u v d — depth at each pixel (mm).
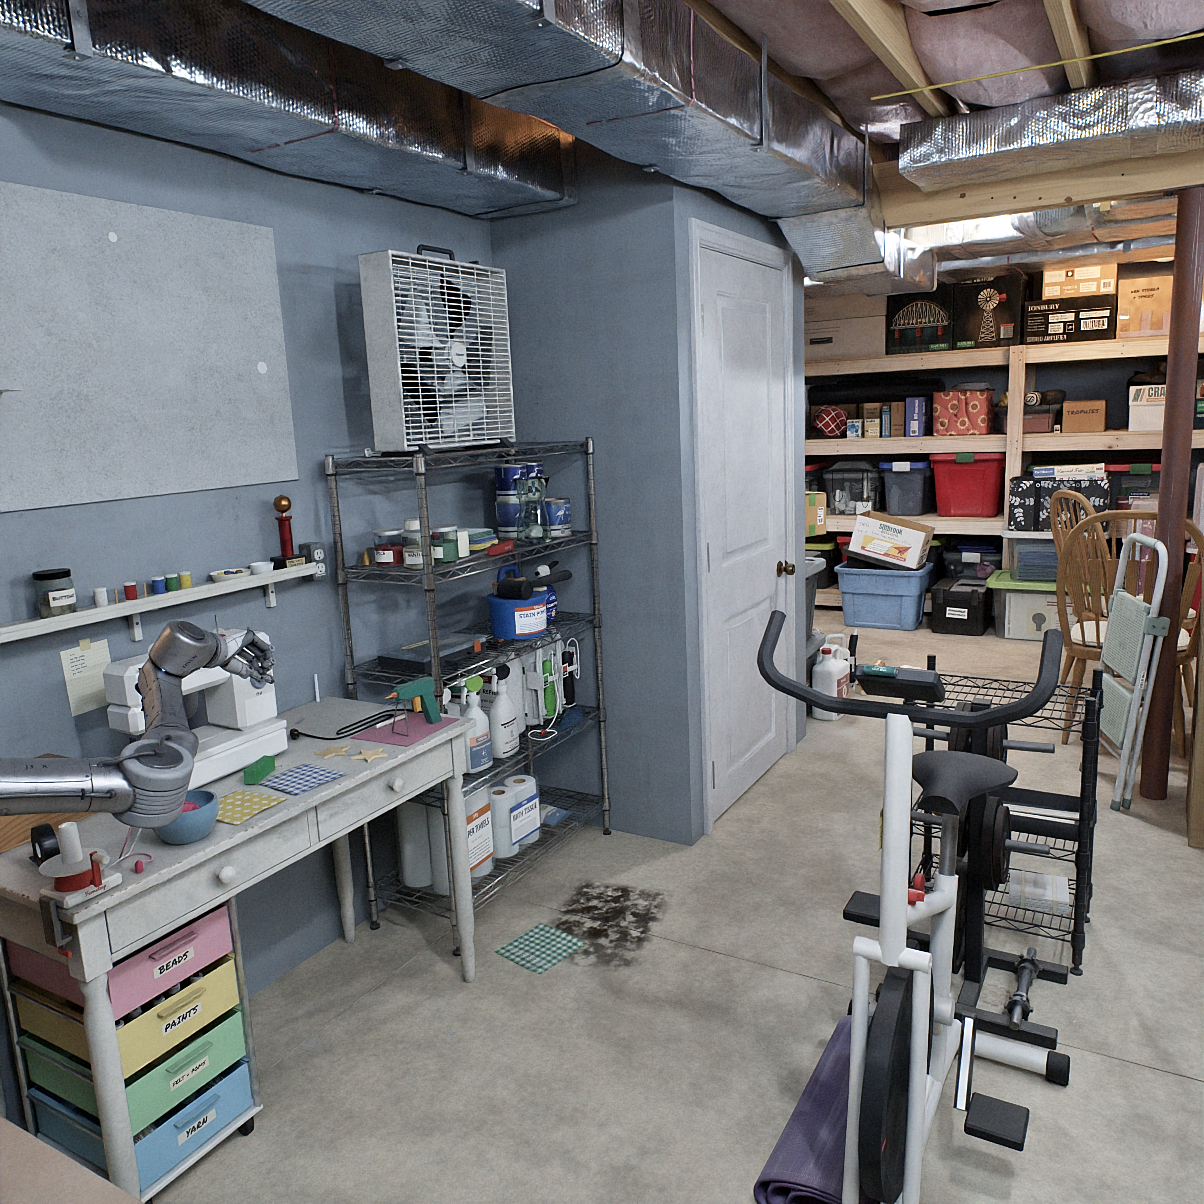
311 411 2680
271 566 2483
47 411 2034
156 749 1380
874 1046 1580
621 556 3305
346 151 2345
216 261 2372
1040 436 6089
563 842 3456
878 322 6482
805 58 2655
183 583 2286
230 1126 2040
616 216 3081
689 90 2128
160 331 2251
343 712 2613
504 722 2957
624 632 3356
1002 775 2035
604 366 3203
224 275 2394
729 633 3573
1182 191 3204
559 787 3631
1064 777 3823
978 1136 1772
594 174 3093
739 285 3464
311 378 2673
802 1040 2326
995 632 6173
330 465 2659
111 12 1713
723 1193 1886
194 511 2372
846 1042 2183
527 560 3511
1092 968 2559
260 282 2490
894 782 1563
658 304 3063
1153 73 3046
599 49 1810
